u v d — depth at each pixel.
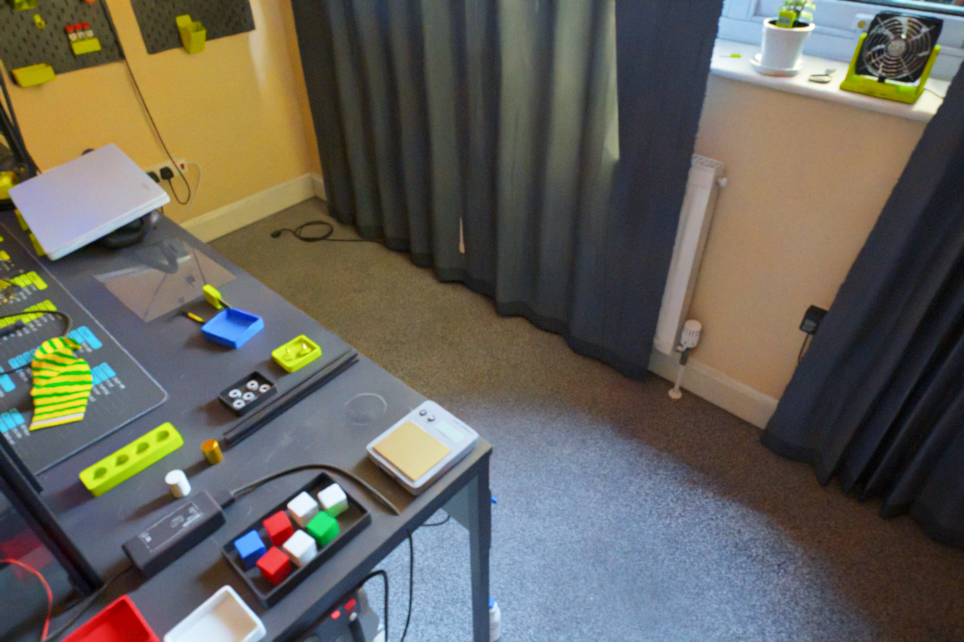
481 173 2.011
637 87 1.492
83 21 2.039
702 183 1.518
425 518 0.803
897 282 1.303
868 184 1.348
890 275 1.282
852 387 1.513
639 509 1.632
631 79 1.486
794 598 1.442
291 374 0.967
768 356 1.725
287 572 0.704
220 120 2.534
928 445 1.385
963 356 1.280
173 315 1.079
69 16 2.006
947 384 1.346
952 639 1.366
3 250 1.253
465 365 2.071
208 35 2.348
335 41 2.154
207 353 1.008
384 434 0.844
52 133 2.118
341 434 0.871
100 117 2.206
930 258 1.258
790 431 1.657
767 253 1.583
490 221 2.110
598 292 1.888
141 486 0.807
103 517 0.771
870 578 1.477
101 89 2.172
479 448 0.849
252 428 0.874
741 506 1.635
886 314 1.366
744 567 1.503
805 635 1.376
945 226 1.213
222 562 0.723
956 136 1.082
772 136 1.438
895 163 1.294
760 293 1.650
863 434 1.553
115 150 1.430
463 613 1.424
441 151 2.060
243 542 0.710
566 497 1.664
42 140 2.105
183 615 0.675
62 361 0.974
